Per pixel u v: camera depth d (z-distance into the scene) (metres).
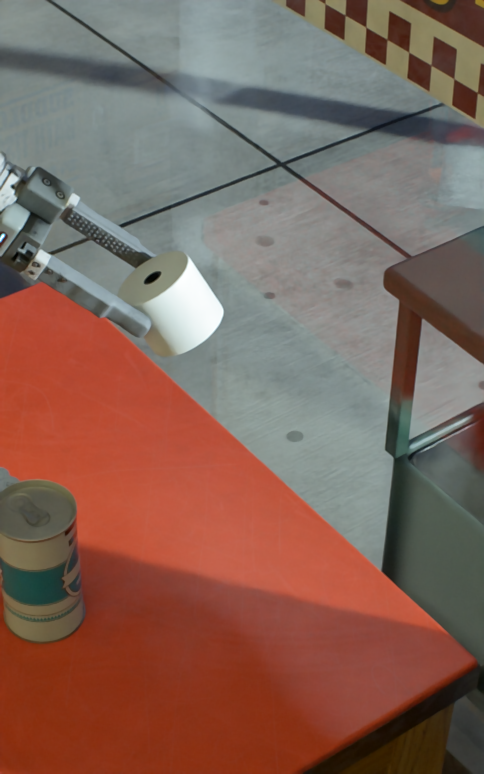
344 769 1.247
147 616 1.320
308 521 1.409
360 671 1.279
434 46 1.181
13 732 1.223
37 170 1.263
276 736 1.228
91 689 1.259
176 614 1.322
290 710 1.248
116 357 1.575
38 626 1.281
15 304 1.637
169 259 1.312
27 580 1.245
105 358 1.574
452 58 1.170
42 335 1.599
